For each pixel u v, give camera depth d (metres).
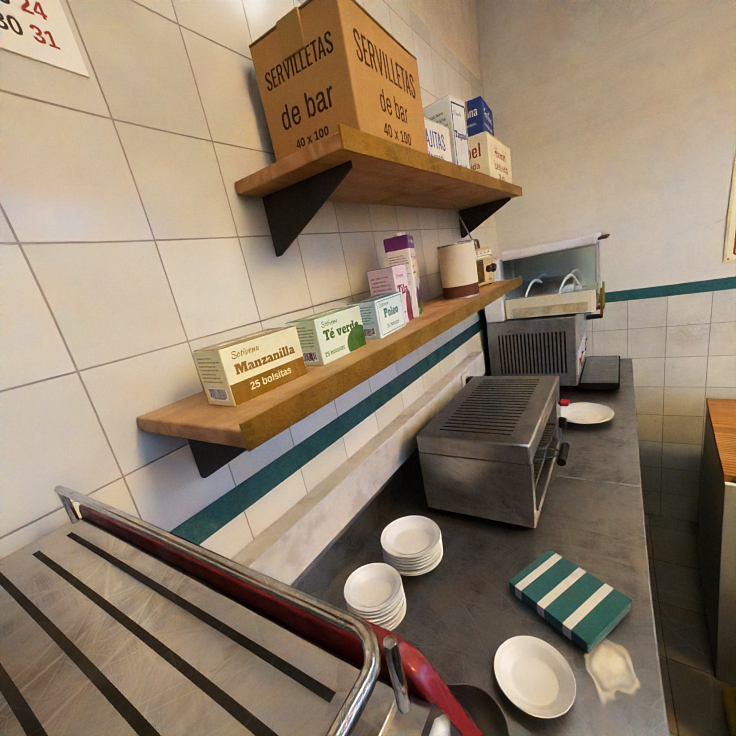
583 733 0.515
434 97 1.342
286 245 0.703
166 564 0.309
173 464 0.560
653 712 0.525
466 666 0.618
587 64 1.597
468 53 1.656
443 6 1.422
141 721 0.195
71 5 0.469
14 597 0.309
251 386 0.486
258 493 0.688
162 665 0.222
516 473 0.837
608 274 1.792
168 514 0.554
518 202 1.893
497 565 0.802
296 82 0.619
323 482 0.826
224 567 0.227
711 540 1.351
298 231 0.677
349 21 0.575
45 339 0.437
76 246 0.462
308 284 0.804
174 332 0.562
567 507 0.932
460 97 1.557
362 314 0.733
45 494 0.437
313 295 0.817
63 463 0.451
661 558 1.780
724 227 1.541
